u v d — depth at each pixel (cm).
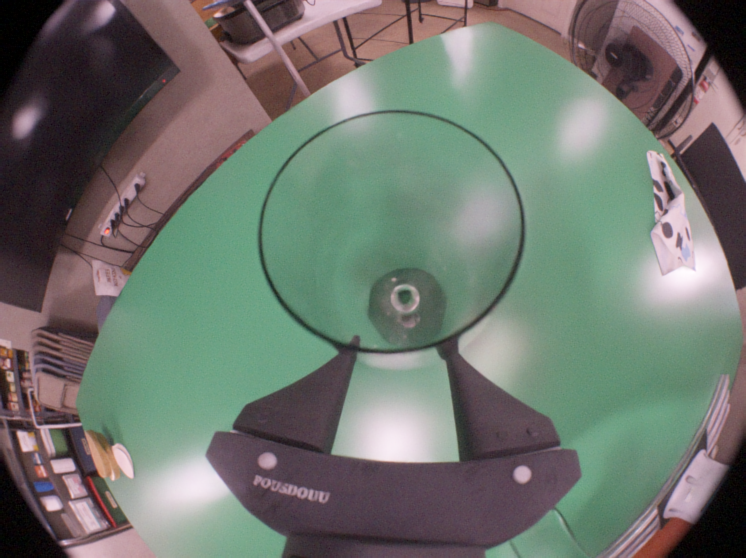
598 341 21.2
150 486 26.2
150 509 24.7
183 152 72.2
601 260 23.1
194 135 70.2
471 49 35.2
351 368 12.4
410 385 24.7
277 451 6.2
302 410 8.6
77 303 68.8
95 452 23.1
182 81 49.9
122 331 35.0
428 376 24.6
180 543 21.7
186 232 35.7
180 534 22.5
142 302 34.9
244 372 28.2
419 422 23.6
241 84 66.2
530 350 23.0
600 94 28.0
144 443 28.6
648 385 17.3
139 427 29.6
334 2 72.5
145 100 35.9
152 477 26.7
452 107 31.8
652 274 20.5
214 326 30.5
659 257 20.4
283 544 21.2
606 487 14.8
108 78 22.3
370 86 35.7
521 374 22.7
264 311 29.5
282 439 7.5
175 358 30.7
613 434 17.3
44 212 26.5
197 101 60.2
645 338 19.1
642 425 15.9
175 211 77.0
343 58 161.9
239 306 30.4
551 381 21.7
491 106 30.8
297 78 86.2
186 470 26.2
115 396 32.4
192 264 33.7
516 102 30.3
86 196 48.7
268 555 20.6
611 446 16.9
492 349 24.0
